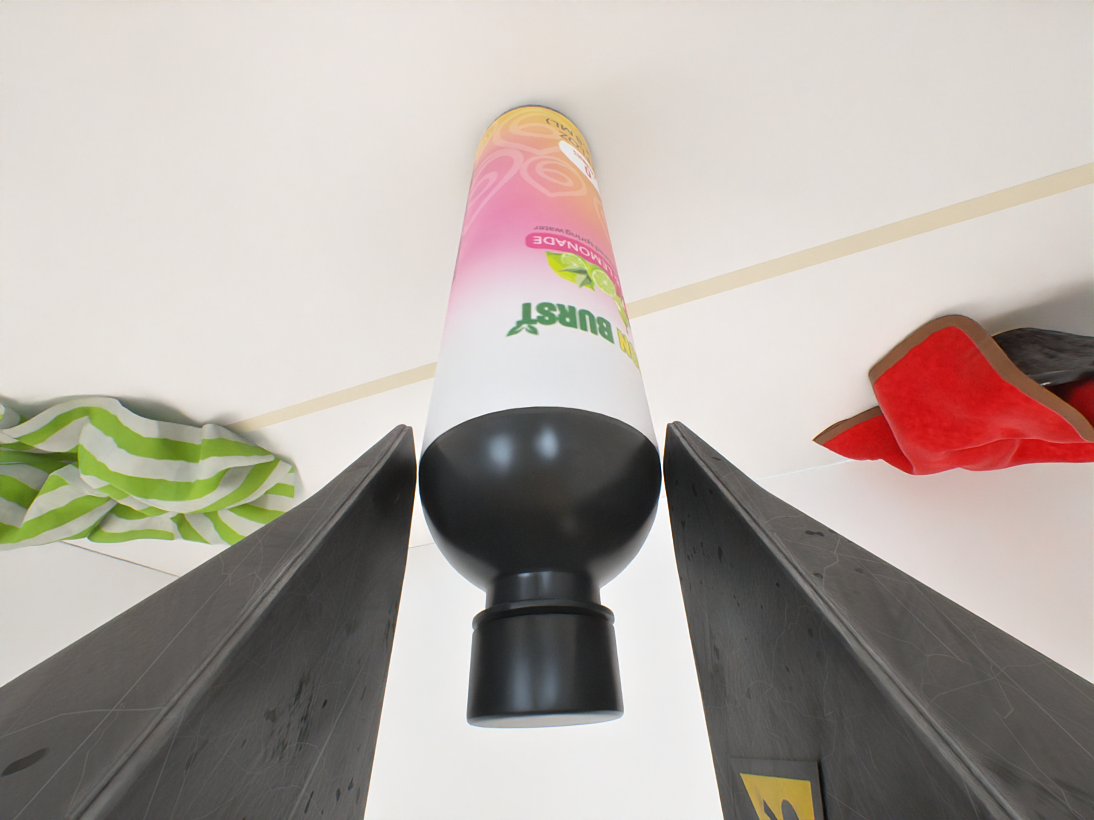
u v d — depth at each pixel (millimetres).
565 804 347
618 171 207
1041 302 280
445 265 242
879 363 313
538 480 72
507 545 74
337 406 331
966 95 188
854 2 163
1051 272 262
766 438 388
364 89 178
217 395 316
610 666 69
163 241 225
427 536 522
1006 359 242
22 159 193
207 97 178
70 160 194
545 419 76
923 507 379
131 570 545
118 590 529
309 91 178
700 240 236
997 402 248
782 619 52
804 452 409
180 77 173
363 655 68
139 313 259
